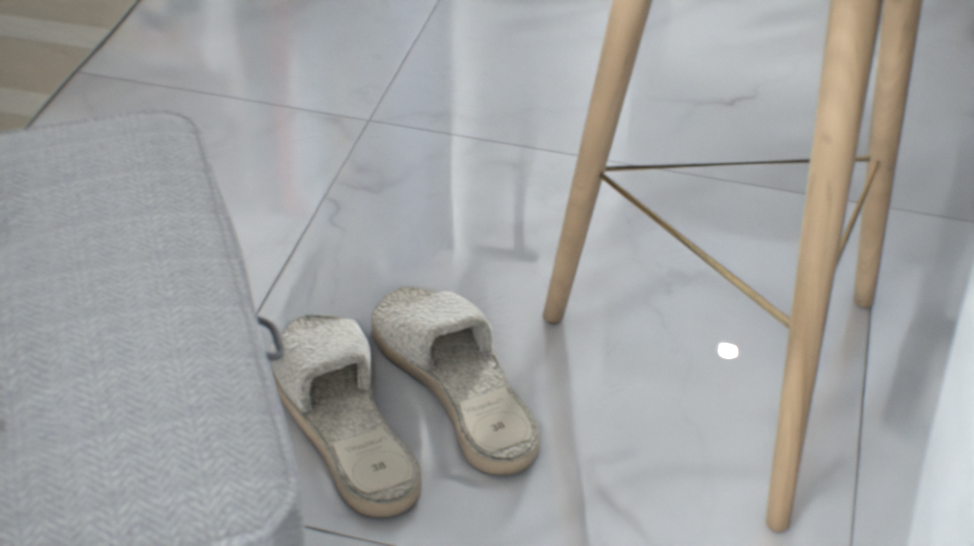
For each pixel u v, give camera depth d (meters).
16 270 0.916
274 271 1.505
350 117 1.728
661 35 1.894
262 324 0.988
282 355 0.968
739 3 1.965
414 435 1.331
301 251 1.531
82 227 0.953
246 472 0.800
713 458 1.319
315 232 1.557
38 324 0.874
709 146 1.702
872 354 1.433
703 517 1.265
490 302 1.477
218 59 1.819
